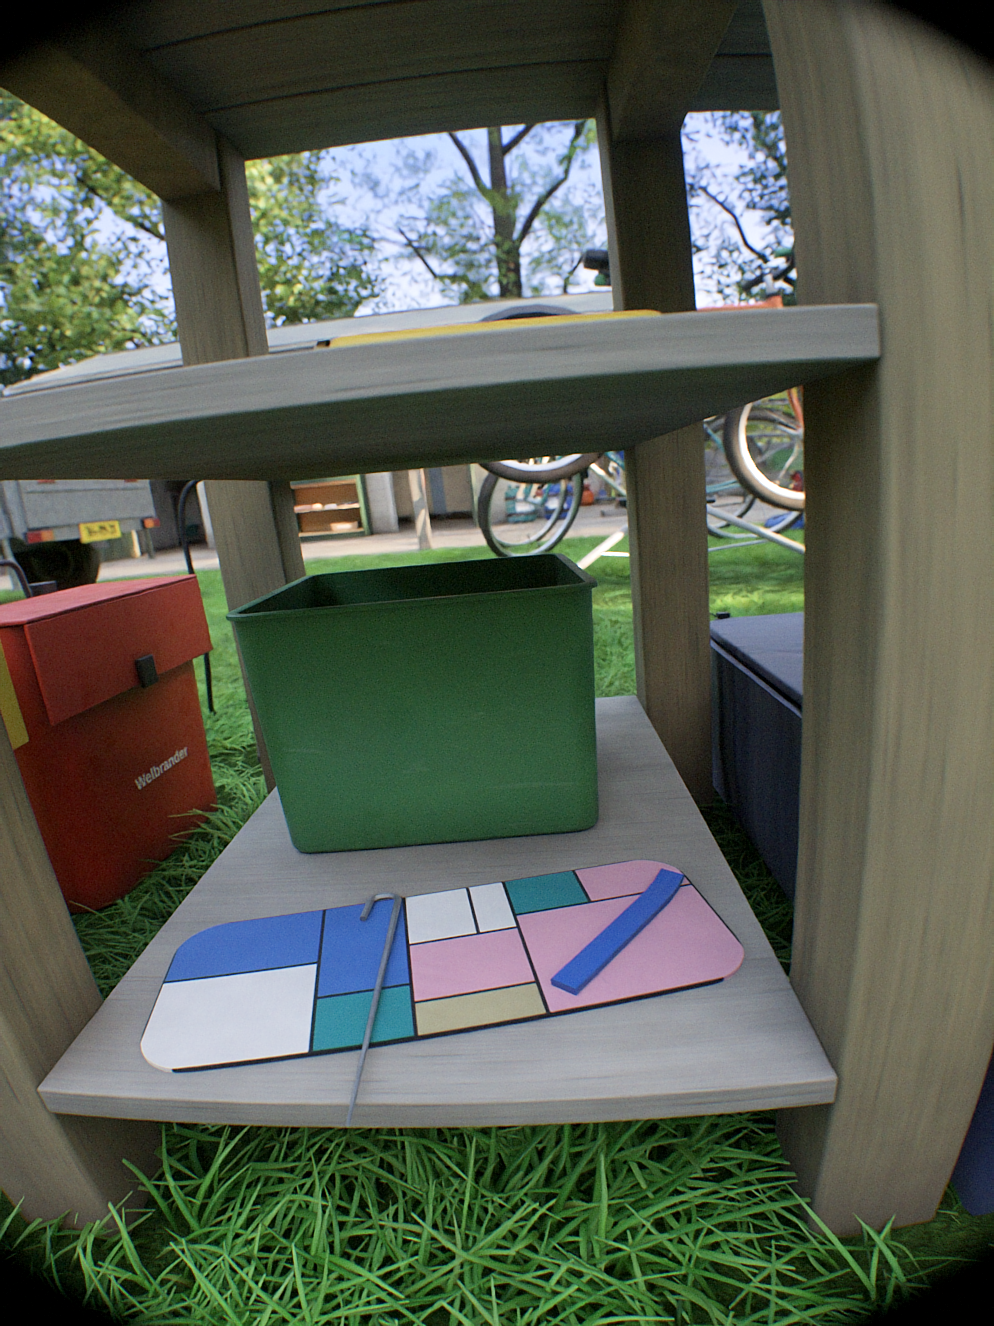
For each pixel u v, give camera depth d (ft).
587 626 1.534
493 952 1.255
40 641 1.962
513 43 1.711
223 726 3.961
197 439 0.872
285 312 46.710
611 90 1.874
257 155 2.226
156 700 2.584
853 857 0.844
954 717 0.755
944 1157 0.952
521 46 1.729
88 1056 1.052
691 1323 0.896
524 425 1.138
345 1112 0.952
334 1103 0.949
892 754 0.769
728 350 0.662
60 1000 1.079
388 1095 0.957
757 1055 0.965
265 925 1.393
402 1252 1.025
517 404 0.843
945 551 0.705
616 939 1.236
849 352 0.656
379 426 0.949
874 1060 0.894
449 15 1.554
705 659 2.426
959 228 0.617
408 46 1.685
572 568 1.790
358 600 2.268
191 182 1.964
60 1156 1.024
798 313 0.649
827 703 0.894
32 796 2.107
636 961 1.193
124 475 1.325
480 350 0.671
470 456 1.958
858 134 0.611
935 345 0.650
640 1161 1.167
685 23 1.358
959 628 0.727
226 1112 0.965
